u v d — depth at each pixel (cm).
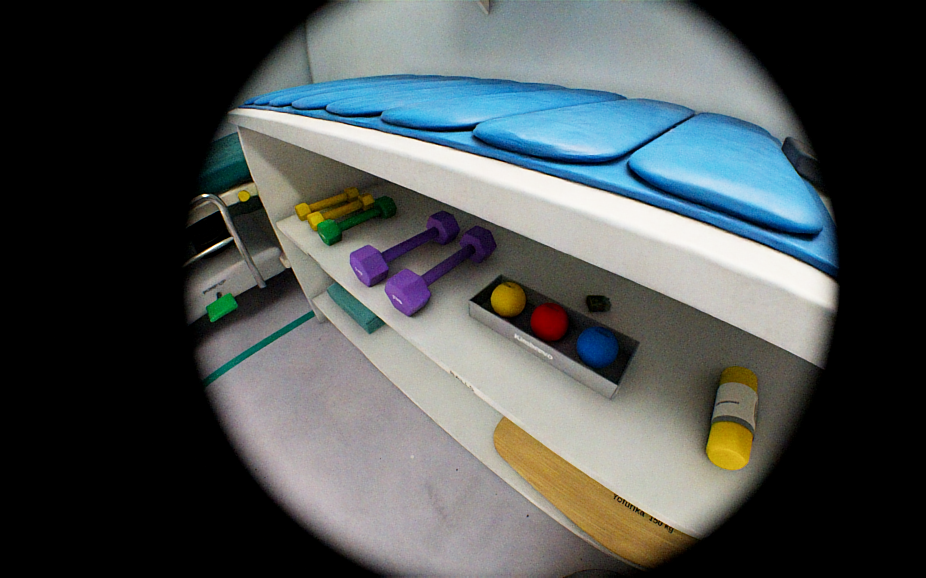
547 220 15.5
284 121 32.2
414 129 23.7
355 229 74.8
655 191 14.8
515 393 41.0
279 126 33.5
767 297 10.5
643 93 55.8
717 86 47.2
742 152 19.8
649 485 31.5
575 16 55.2
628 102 39.9
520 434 63.9
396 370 76.9
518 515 61.1
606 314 54.3
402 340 85.0
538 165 17.6
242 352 89.4
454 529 58.0
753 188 13.1
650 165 15.4
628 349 46.1
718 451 31.5
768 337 11.2
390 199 78.1
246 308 105.8
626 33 51.6
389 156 21.5
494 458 60.8
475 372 43.4
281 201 76.2
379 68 98.0
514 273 62.9
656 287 13.5
